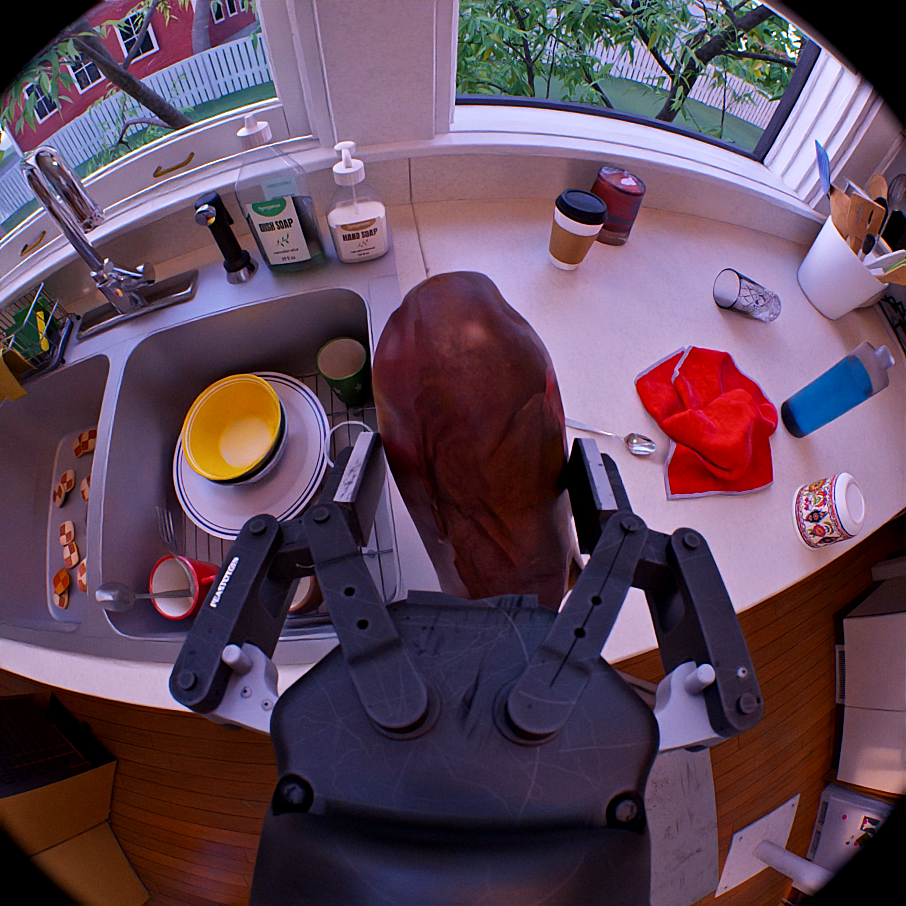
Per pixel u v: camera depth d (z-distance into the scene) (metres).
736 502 0.376
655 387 0.411
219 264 0.477
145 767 0.926
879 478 0.388
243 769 0.978
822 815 0.696
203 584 0.422
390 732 0.062
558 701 0.060
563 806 0.050
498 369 0.107
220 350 0.518
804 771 0.874
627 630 0.334
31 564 0.456
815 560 0.350
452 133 0.421
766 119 4.312
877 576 1.133
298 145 0.410
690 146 0.484
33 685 0.956
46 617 0.448
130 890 0.547
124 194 0.390
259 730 0.068
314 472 0.518
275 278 0.463
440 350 0.105
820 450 0.401
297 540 0.107
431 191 0.501
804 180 0.437
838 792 0.687
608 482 0.115
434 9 0.229
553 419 0.125
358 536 0.122
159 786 0.904
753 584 0.344
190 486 0.510
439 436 0.114
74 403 0.515
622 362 0.430
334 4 0.204
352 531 0.116
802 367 0.447
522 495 0.124
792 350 0.457
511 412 0.111
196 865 0.777
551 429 0.126
